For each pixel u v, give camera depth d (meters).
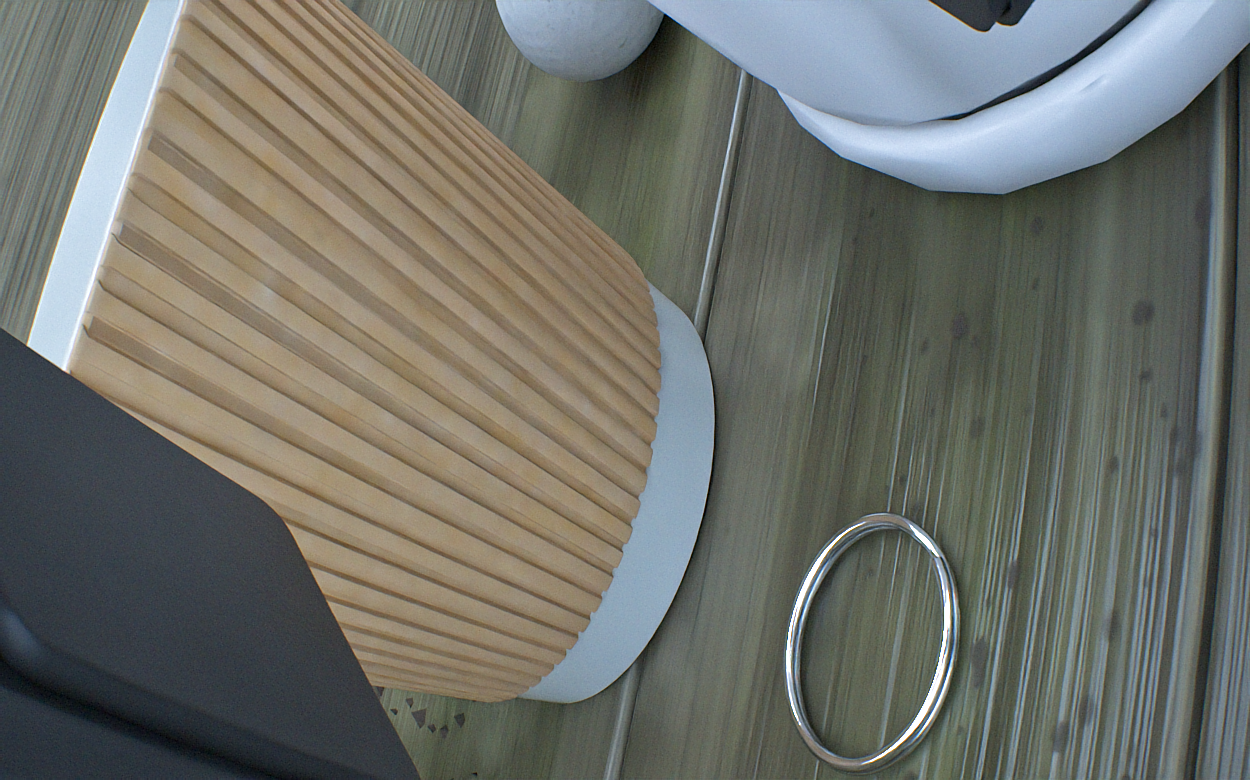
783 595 0.177
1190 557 0.122
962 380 0.160
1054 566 0.138
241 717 0.065
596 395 0.181
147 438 0.083
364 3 0.293
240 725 0.064
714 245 0.222
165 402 0.135
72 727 0.054
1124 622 0.127
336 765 0.071
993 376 0.155
